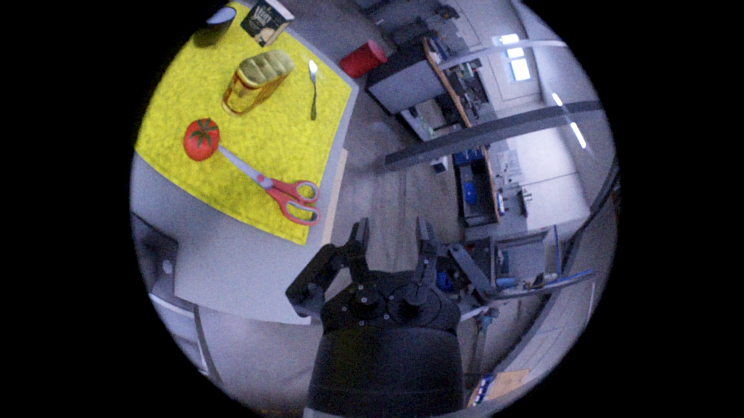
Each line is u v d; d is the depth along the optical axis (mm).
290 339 906
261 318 217
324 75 412
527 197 3601
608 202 2983
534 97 3940
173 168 151
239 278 211
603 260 2591
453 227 3608
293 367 833
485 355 4346
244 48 237
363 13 2649
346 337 68
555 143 3374
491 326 4801
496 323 4744
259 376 630
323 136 383
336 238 1391
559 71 1864
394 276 126
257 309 217
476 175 4672
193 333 449
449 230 3380
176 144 154
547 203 3213
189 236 165
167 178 144
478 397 1303
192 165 177
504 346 4108
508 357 3213
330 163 392
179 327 386
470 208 4464
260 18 207
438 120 4425
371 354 58
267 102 285
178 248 147
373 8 2582
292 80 334
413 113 2528
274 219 273
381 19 2943
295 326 965
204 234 184
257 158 264
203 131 161
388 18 3026
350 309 103
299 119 340
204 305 155
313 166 351
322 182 367
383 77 1896
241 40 227
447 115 4873
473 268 123
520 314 4253
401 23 3118
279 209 283
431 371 51
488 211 4139
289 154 313
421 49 1716
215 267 187
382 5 2498
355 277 119
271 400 570
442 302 104
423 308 100
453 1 2266
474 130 1536
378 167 1979
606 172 1340
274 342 820
